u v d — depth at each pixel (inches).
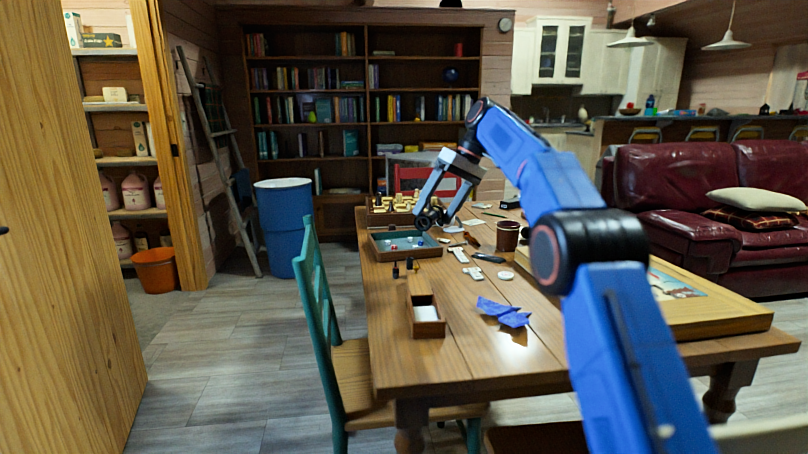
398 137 143.50
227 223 127.84
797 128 163.05
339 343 49.69
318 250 46.11
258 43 119.23
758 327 31.00
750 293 89.98
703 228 84.65
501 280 41.78
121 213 104.60
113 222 109.59
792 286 90.91
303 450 53.95
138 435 56.46
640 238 18.56
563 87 271.61
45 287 39.64
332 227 137.11
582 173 22.58
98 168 111.97
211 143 99.01
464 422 58.57
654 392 15.28
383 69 136.15
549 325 32.95
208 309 93.20
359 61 129.64
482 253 48.57
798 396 61.48
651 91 255.51
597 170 152.43
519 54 248.69
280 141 138.62
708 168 104.26
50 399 37.73
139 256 103.49
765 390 63.36
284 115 136.31
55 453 37.05
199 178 105.34
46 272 40.18
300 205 104.75
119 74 107.08
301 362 73.24
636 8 236.01
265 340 80.41
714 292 34.27
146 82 87.69
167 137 91.15
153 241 121.30
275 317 89.42
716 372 32.62
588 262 18.23
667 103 259.60
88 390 45.82
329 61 128.36
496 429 36.12
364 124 128.73
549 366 27.68
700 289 34.89
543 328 32.52
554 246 19.15
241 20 126.75
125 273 114.42
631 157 103.28
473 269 44.00
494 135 30.77
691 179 104.17
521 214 66.36
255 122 127.80
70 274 45.23
